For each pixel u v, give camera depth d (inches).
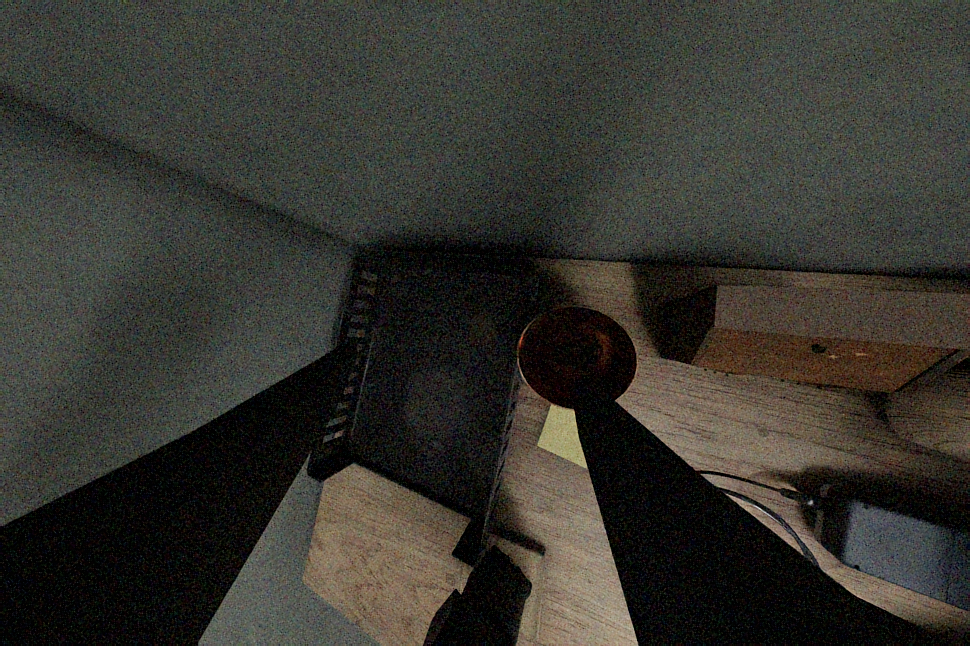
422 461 13.76
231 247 11.49
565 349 11.70
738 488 9.32
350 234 14.98
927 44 2.90
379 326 15.99
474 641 7.41
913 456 7.99
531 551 11.00
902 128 3.87
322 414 2.52
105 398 9.00
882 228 6.37
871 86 3.39
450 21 3.42
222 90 5.32
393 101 4.89
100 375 8.83
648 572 2.33
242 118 6.11
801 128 4.12
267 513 2.10
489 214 9.22
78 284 8.18
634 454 2.61
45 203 7.49
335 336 17.12
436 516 13.25
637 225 8.26
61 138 7.56
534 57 3.70
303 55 4.25
